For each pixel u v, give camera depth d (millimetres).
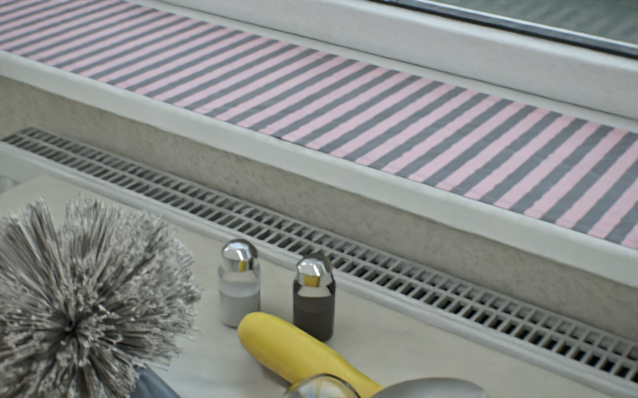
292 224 1141
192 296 806
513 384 880
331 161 902
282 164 936
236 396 859
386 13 1107
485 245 1051
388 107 1002
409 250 1112
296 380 837
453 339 936
